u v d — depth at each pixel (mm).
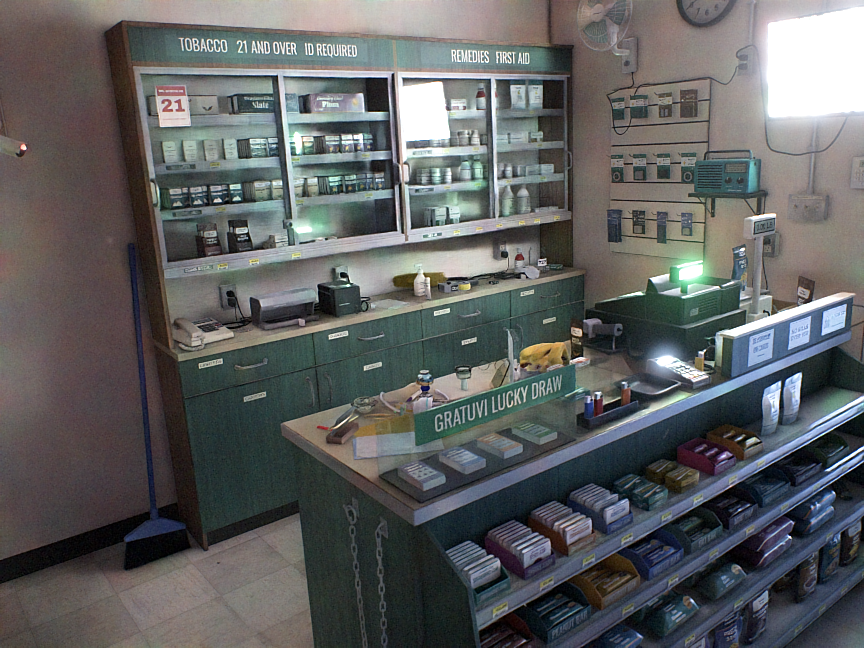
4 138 2541
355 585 1767
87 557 3047
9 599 2779
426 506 1477
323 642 2085
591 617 1692
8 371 2784
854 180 2956
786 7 3075
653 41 3630
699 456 2022
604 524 1727
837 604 2490
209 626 2554
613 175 3920
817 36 2878
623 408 1869
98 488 3064
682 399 1989
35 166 2722
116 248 2945
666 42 3572
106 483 3080
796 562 2216
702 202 3466
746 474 2052
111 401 3036
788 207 3188
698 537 1962
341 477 1766
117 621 2610
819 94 2943
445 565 1473
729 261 3517
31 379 2837
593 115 4028
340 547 1853
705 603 2004
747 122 3311
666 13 3542
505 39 3985
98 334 2959
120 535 3151
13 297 2752
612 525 1729
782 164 3216
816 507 2299
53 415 2908
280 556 2975
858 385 2558
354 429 1863
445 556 1474
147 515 3209
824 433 2311
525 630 1599
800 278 2641
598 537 1721
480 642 1566
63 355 2893
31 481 2900
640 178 3779
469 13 3810
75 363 2925
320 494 1895
